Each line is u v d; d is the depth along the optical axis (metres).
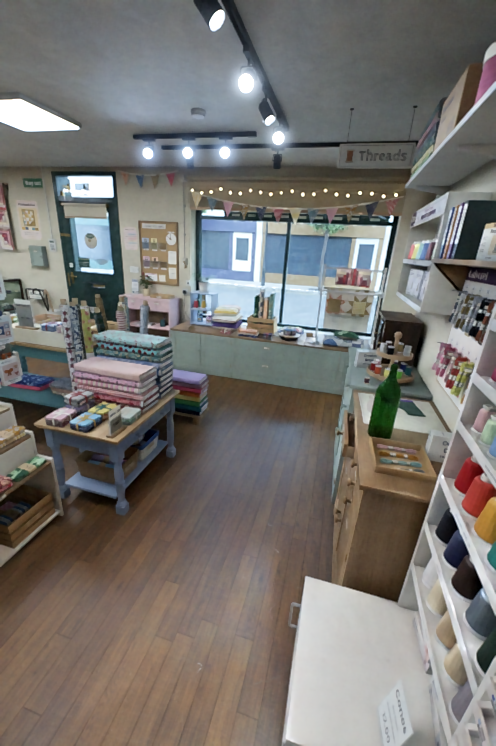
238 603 1.554
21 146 3.650
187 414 3.082
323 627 1.090
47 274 5.263
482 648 0.662
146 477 2.353
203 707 1.196
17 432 1.735
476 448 0.775
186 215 4.358
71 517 1.978
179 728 1.141
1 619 1.433
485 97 0.936
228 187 4.077
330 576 1.710
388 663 1.003
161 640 1.391
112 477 2.064
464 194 1.449
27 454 1.806
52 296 5.382
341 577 1.320
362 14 1.351
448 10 1.302
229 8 1.353
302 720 0.870
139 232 4.592
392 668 0.992
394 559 1.176
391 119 2.361
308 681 0.950
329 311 4.049
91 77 2.008
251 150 3.298
